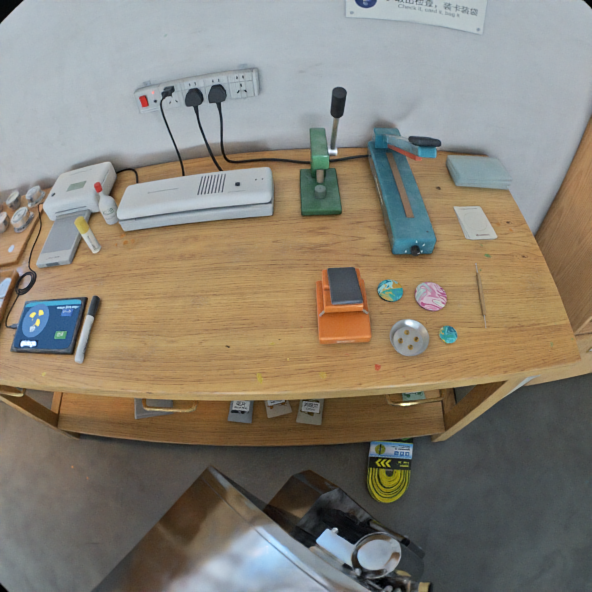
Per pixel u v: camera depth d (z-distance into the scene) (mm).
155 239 713
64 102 653
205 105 740
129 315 617
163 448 1245
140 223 711
